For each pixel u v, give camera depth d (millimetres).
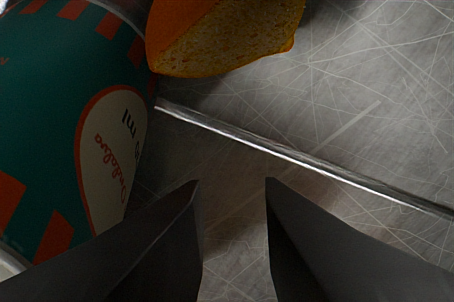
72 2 247
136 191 309
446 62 262
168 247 120
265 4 229
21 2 250
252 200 308
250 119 282
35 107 196
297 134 285
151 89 258
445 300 90
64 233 178
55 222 176
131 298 101
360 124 281
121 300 97
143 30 261
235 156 294
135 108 239
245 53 245
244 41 240
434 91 270
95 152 206
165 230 119
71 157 194
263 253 327
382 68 265
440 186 297
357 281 97
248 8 228
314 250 109
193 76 245
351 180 299
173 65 237
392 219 309
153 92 261
